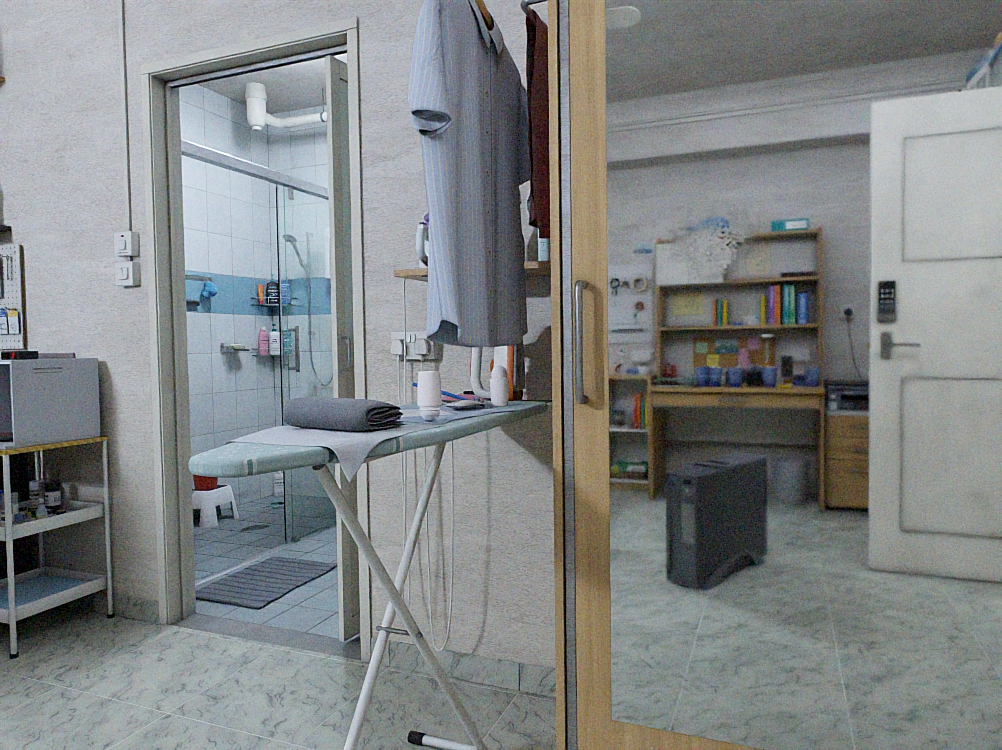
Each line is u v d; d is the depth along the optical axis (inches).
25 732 73.35
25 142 108.96
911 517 44.41
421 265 77.50
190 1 95.25
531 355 78.60
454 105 51.23
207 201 168.35
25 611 93.21
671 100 48.97
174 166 102.13
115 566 105.19
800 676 47.29
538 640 79.67
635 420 50.85
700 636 49.71
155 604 101.97
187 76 98.92
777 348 47.01
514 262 62.91
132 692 81.58
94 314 104.72
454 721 74.26
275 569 125.02
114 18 100.73
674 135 48.99
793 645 47.38
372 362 86.57
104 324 104.00
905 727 45.02
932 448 43.82
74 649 93.57
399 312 84.83
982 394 42.70
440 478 83.62
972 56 42.19
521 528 79.91
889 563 44.99
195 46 95.24
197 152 118.52
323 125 181.23
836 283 45.49
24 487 109.14
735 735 49.07
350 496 94.36
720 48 47.61
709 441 48.93
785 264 46.61
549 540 78.68
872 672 45.62
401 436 44.91
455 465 82.79
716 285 48.33
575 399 52.58
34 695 81.21
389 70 84.00
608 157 50.82
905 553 44.62
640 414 50.69
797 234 46.26
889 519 44.88
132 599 103.72
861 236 44.84
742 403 48.00
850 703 46.19
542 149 58.26
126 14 99.81
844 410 45.62
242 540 145.46
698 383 49.06
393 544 86.48
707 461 49.04
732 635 48.87
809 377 46.33
